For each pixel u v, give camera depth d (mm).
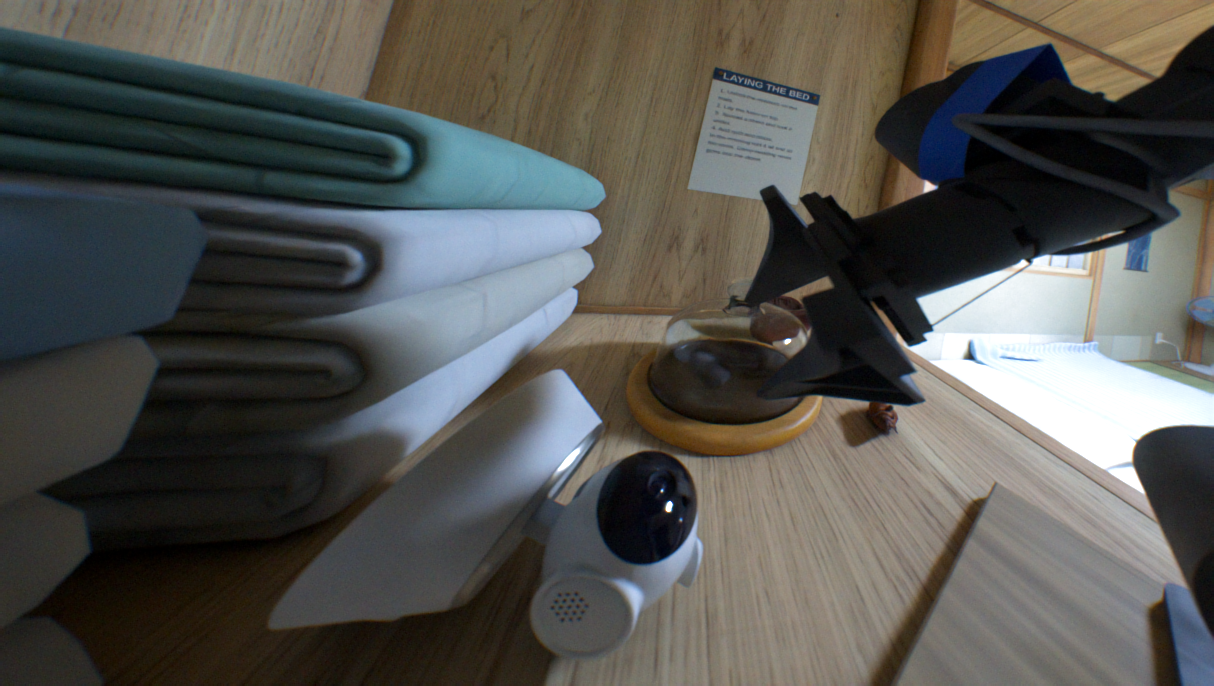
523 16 431
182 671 97
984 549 157
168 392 118
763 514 173
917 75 604
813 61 563
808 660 116
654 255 485
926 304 1766
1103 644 124
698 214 505
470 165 161
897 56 618
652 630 119
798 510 178
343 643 107
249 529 129
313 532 138
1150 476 104
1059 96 115
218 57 266
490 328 210
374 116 135
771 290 208
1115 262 2283
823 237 109
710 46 508
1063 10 1287
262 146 126
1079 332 2168
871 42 600
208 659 100
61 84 110
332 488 138
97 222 71
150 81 117
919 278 117
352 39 357
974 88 134
